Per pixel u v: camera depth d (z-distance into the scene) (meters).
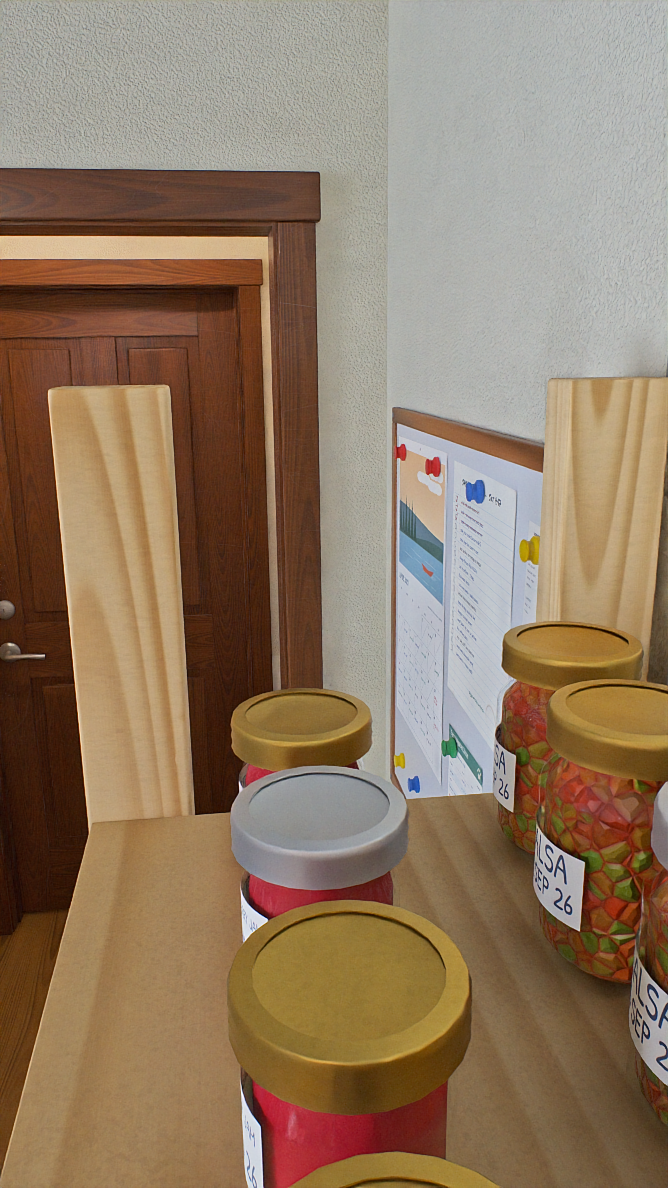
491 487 0.879
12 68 1.250
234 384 2.644
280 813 0.362
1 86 1.254
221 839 0.518
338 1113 0.236
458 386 1.018
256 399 2.565
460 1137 0.318
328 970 0.269
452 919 0.441
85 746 0.526
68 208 1.287
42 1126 0.325
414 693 1.282
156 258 2.449
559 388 0.523
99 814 0.539
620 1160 0.308
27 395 2.581
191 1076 0.347
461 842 0.511
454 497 1.016
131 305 2.551
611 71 0.606
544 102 0.725
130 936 0.432
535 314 0.767
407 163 1.219
